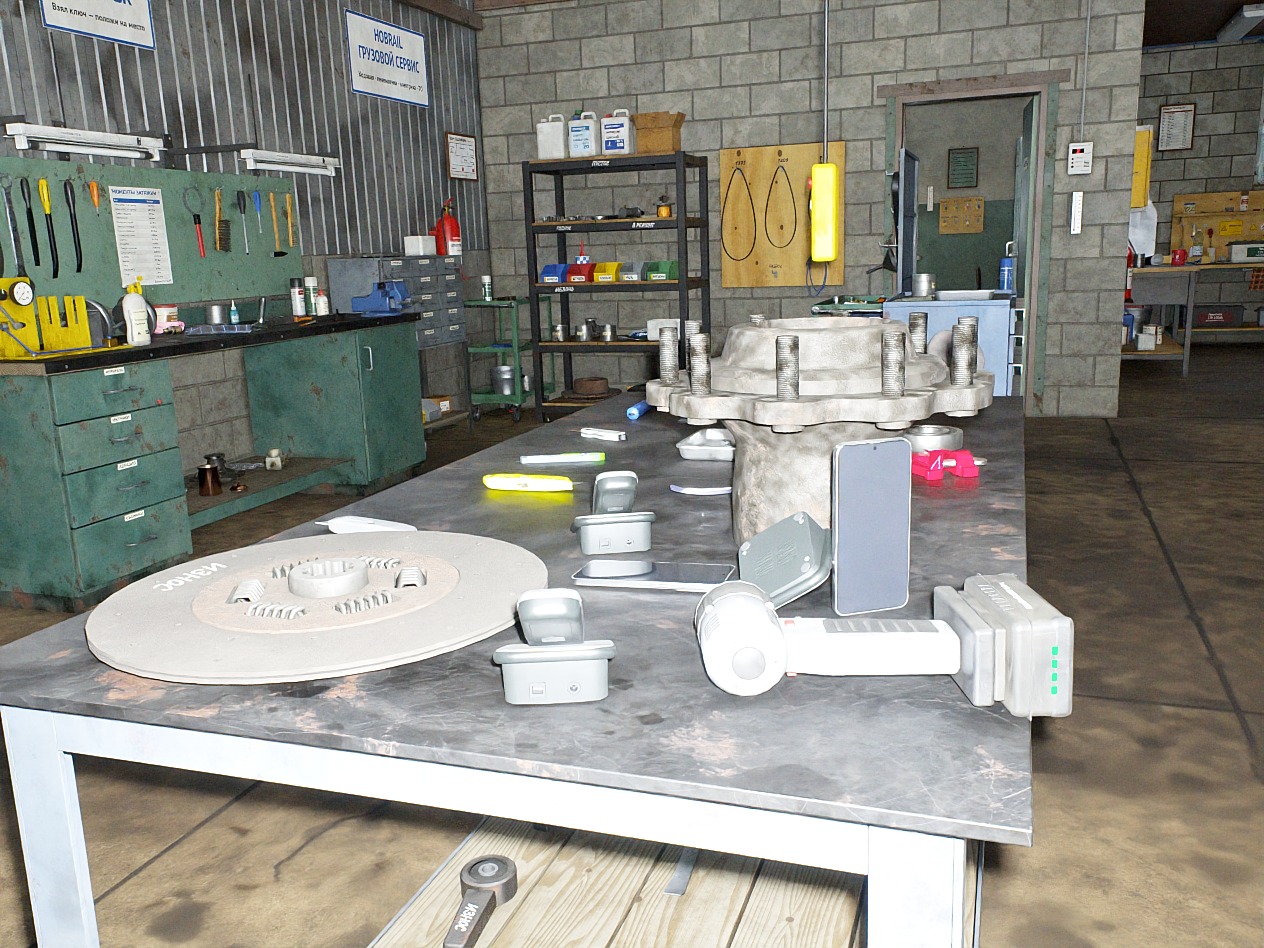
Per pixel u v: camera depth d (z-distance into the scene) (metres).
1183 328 10.432
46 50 4.393
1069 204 6.706
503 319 8.095
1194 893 1.983
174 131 5.041
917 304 3.773
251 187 5.488
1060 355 6.906
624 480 1.175
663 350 1.213
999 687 0.786
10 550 3.824
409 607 0.991
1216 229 10.640
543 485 1.553
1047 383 6.963
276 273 5.693
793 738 0.761
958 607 0.819
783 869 1.690
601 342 7.253
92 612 1.018
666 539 1.283
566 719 0.805
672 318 7.701
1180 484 5.069
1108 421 6.768
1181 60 10.465
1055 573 3.827
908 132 11.399
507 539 1.309
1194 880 2.022
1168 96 10.562
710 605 0.862
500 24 7.670
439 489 1.598
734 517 1.250
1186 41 10.273
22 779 0.975
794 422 1.044
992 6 6.617
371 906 2.026
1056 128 6.636
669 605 1.049
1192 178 10.640
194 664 0.878
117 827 2.347
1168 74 10.524
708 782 0.704
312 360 5.374
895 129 6.941
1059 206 6.724
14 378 3.647
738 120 7.258
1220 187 10.578
